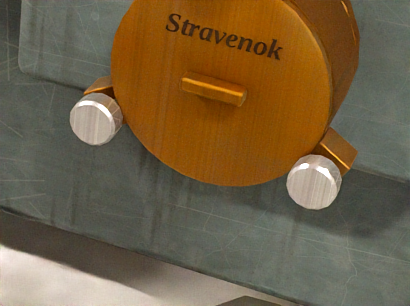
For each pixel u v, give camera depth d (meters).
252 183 0.596
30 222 1.422
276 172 0.588
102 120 0.592
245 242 0.743
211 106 0.584
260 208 0.728
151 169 0.742
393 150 0.634
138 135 0.605
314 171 0.565
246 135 0.584
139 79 0.590
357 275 0.726
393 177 0.643
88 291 1.321
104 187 0.761
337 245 0.722
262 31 0.556
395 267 0.715
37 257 1.363
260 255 0.744
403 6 0.596
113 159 0.749
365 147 0.638
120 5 0.650
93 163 0.755
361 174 0.695
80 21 0.663
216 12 0.560
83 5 0.657
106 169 0.754
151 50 0.581
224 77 0.574
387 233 0.706
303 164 0.567
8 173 0.781
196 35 0.569
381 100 0.623
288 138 0.577
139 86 0.592
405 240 0.704
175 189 0.743
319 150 0.582
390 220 0.702
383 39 0.608
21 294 1.301
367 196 0.700
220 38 0.565
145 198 0.754
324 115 0.565
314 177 0.566
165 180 0.742
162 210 0.753
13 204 0.792
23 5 0.673
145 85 0.591
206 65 0.574
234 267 0.754
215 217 0.742
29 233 1.402
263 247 0.740
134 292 1.330
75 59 0.675
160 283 1.351
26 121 0.758
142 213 0.760
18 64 0.741
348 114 0.633
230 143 0.589
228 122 0.584
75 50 0.672
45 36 0.675
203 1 0.560
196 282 1.361
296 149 0.578
